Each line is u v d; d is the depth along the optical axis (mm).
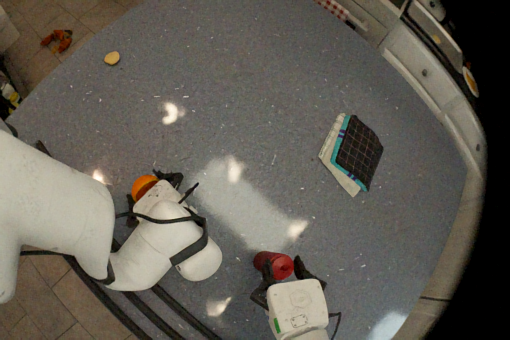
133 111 748
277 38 820
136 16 860
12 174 151
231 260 634
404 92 769
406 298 562
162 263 343
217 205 673
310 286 390
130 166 704
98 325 1202
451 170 677
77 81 786
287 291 385
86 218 211
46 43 1705
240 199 676
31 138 734
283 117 737
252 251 639
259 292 410
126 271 336
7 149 153
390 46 856
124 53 810
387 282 588
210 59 794
